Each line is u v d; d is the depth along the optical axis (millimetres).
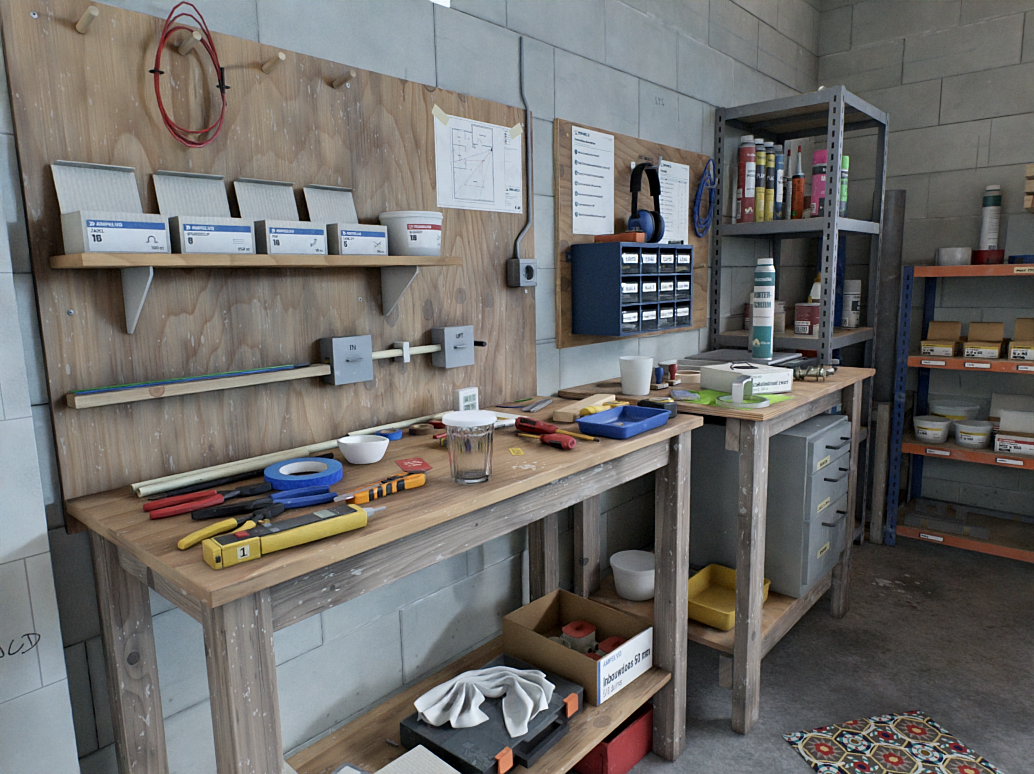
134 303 1089
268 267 1288
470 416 1113
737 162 2779
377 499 1043
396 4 1484
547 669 1625
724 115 2572
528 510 1210
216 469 1192
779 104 2438
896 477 2926
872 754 1693
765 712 1876
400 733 1414
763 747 1738
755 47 2810
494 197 1733
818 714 1862
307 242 1233
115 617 1072
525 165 1809
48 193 1028
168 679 1245
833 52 3282
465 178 1653
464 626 1817
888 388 3169
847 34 3232
